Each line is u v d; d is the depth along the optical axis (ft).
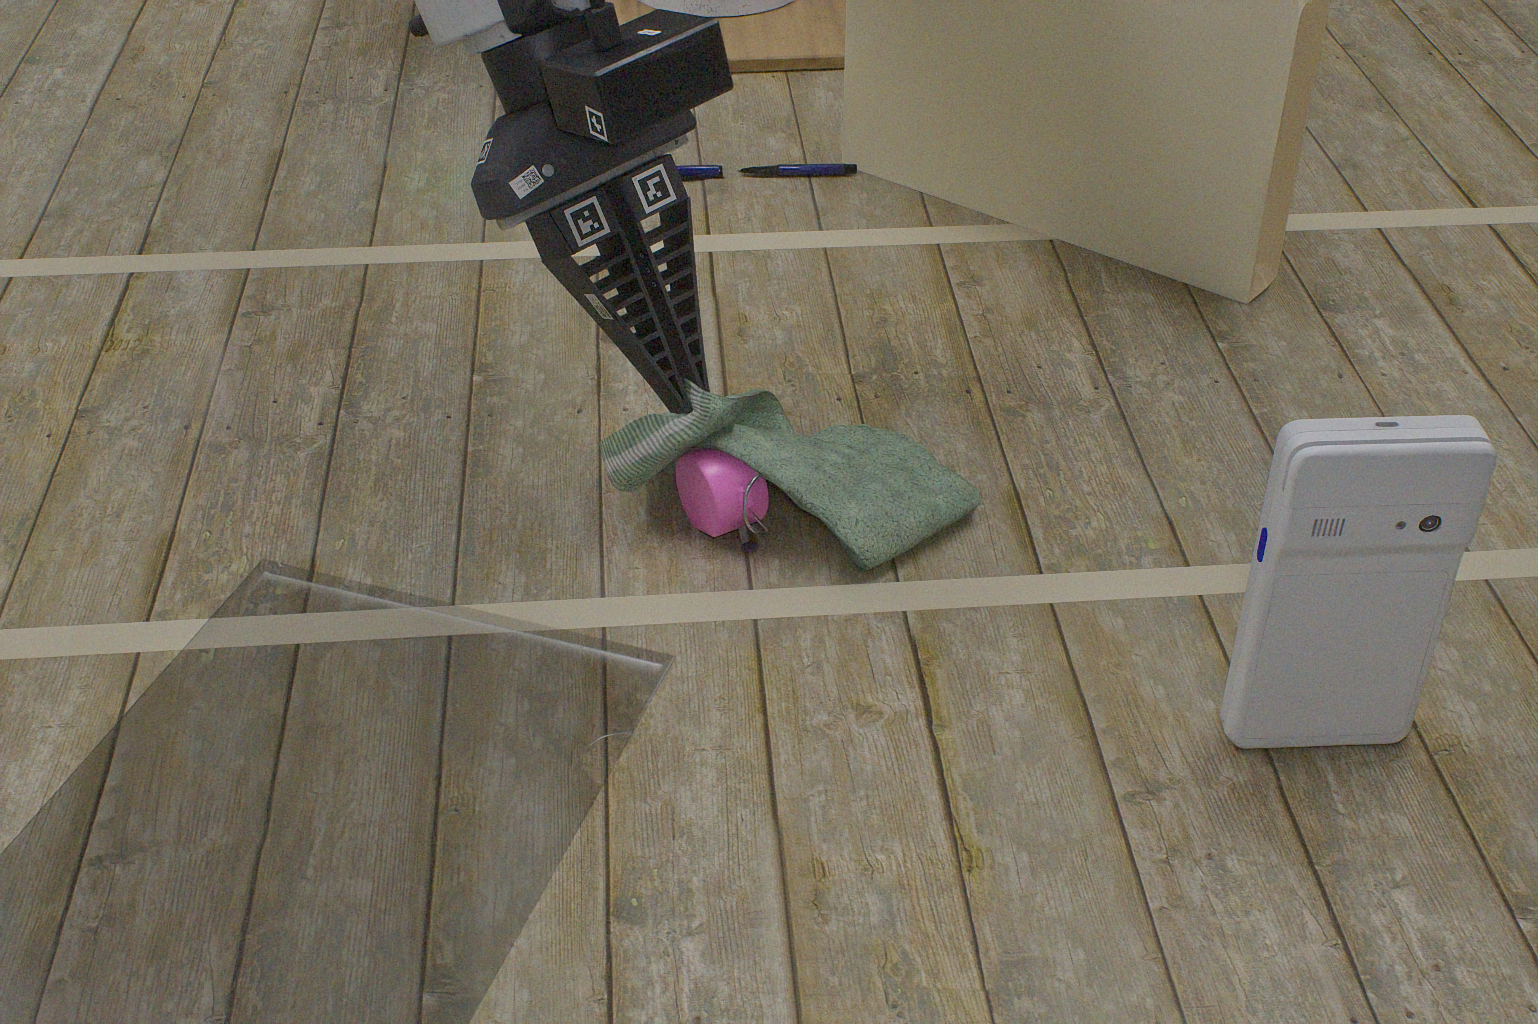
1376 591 2.451
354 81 4.439
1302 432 2.320
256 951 2.338
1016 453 3.210
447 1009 2.267
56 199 3.955
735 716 2.683
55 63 4.522
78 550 2.990
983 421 3.288
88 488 3.125
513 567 2.957
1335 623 2.482
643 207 2.833
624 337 2.866
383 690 2.726
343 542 3.008
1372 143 4.179
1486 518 3.063
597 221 2.792
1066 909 2.395
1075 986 2.297
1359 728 2.607
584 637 2.821
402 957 2.331
